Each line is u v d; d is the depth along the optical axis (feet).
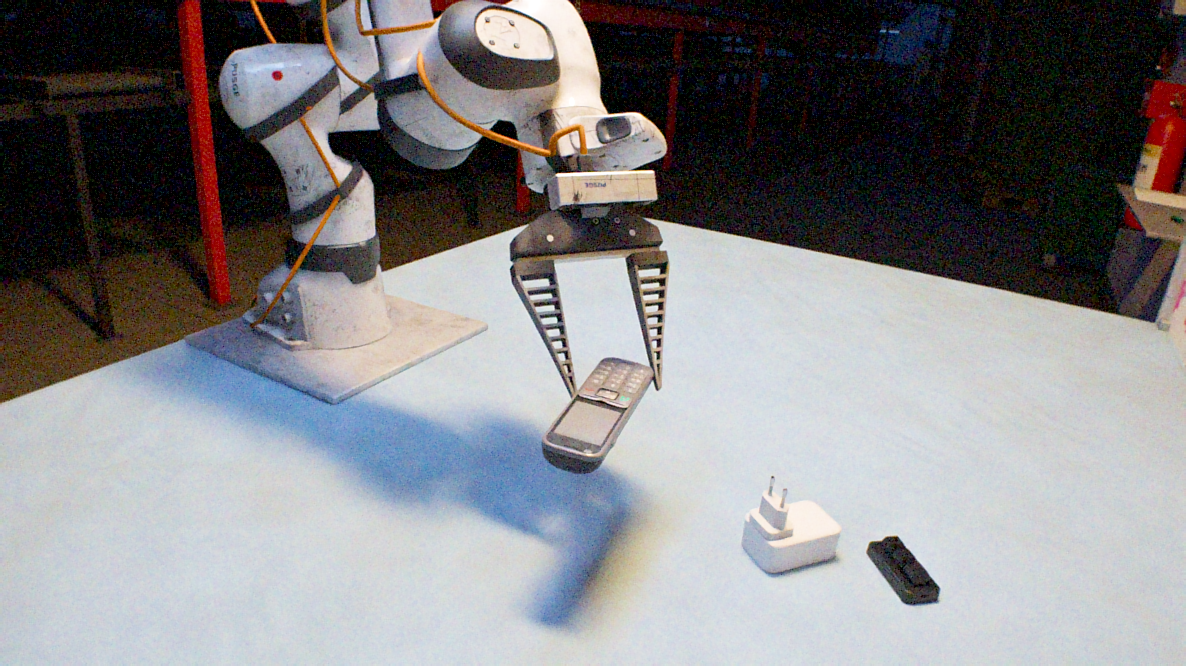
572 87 2.187
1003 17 26.331
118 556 1.996
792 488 2.542
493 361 3.344
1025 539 2.328
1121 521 2.441
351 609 1.893
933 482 2.621
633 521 2.321
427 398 2.983
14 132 16.875
